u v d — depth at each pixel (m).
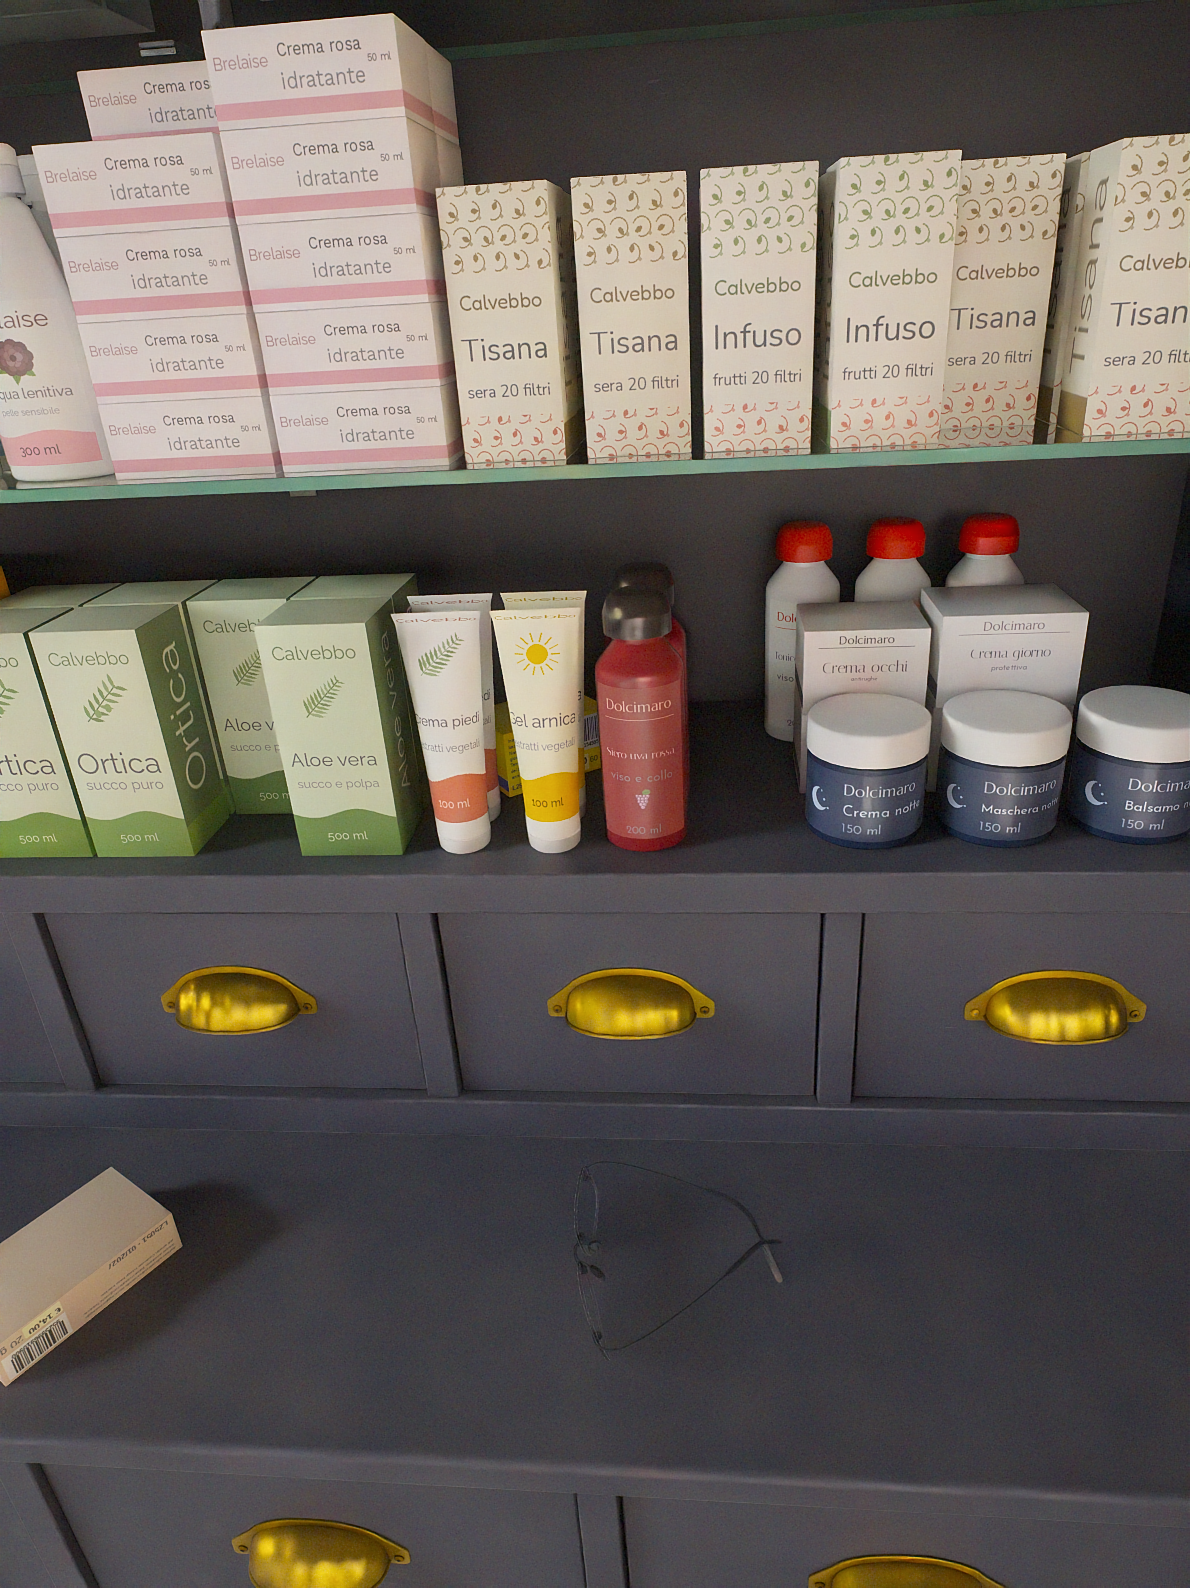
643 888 0.667
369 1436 0.573
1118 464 0.818
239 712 0.736
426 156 0.557
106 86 0.582
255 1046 0.767
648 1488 0.555
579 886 0.670
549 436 0.586
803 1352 0.604
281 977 0.735
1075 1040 0.669
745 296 0.548
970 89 0.719
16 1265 0.652
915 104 0.725
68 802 0.706
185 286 0.565
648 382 0.572
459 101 0.748
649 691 0.635
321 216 0.544
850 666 0.708
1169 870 0.632
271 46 0.513
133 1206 0.690
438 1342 0.623
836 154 0.742
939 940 0.677
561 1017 0.731
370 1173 0.748
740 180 0.525
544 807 0.677
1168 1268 0.641
